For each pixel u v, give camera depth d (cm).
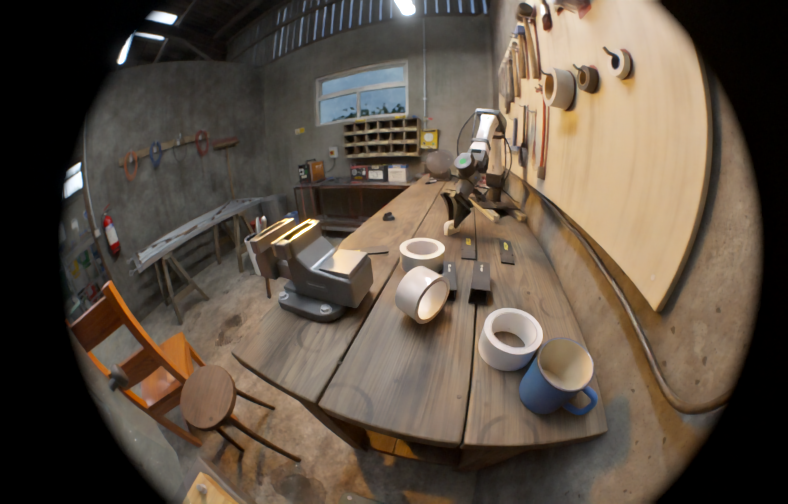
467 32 157.5
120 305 20.6
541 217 67.4
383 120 223.1
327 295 39.2
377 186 229.5
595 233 30.7
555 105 37.1
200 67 110.9
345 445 73.6
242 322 141.0
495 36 125.1
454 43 169.6
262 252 38.8
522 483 26.4
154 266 128.0
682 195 9.4
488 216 88.5
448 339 35.3
